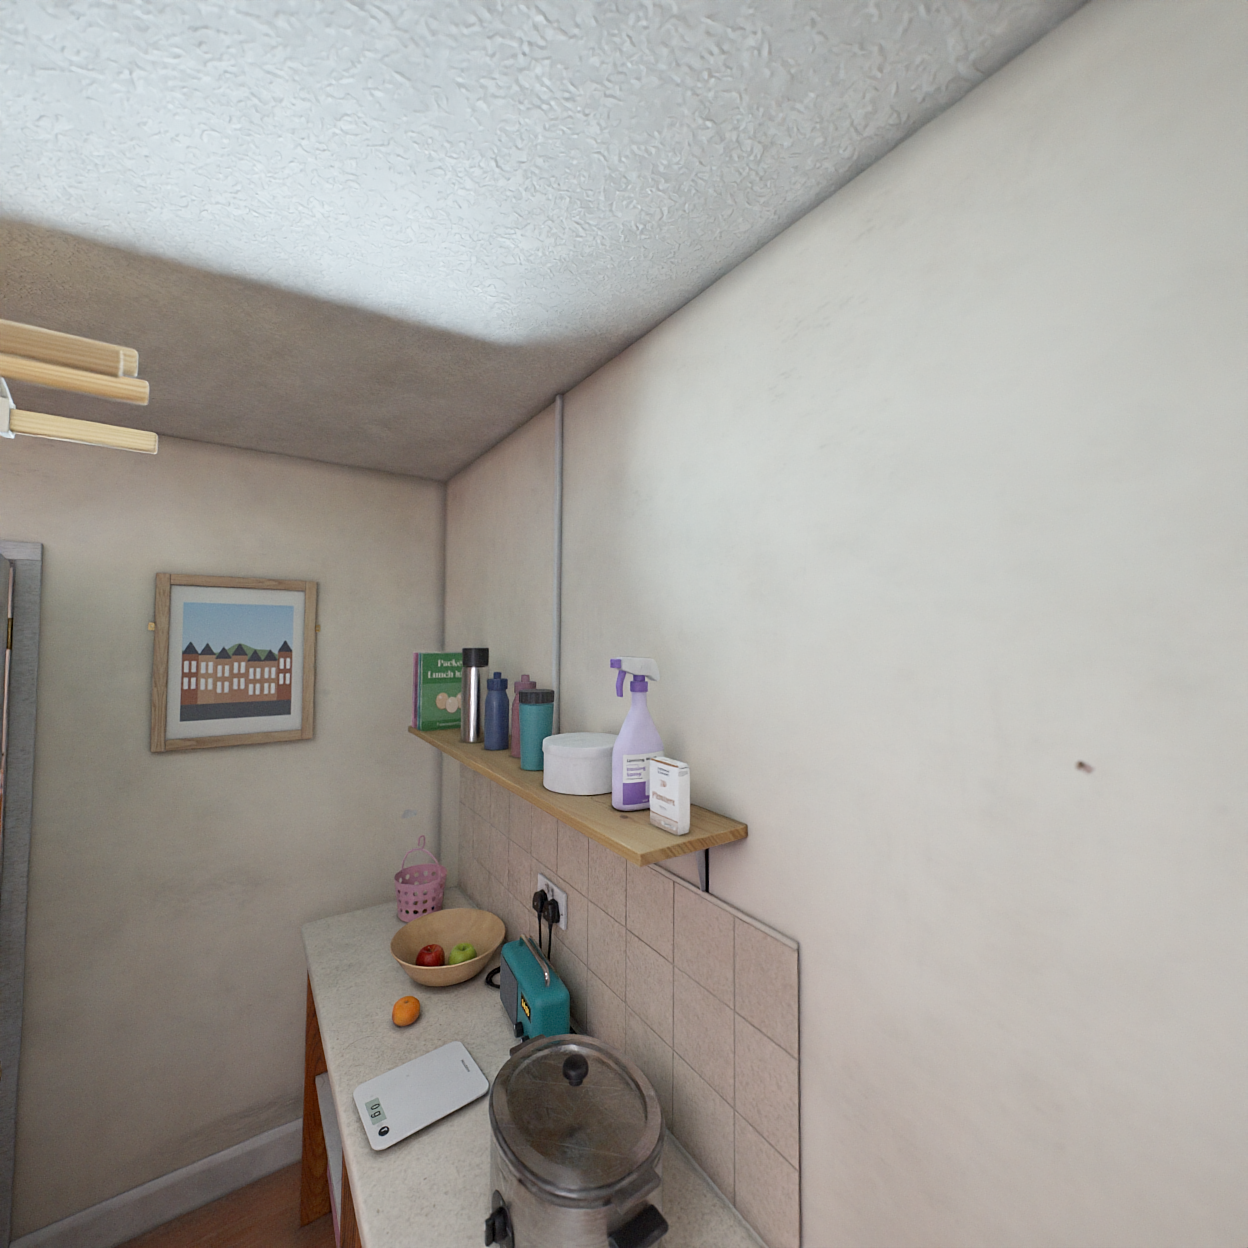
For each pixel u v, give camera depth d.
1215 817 0.469
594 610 1.297
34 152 0.738
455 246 0.900
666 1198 0.907
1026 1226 0.574
